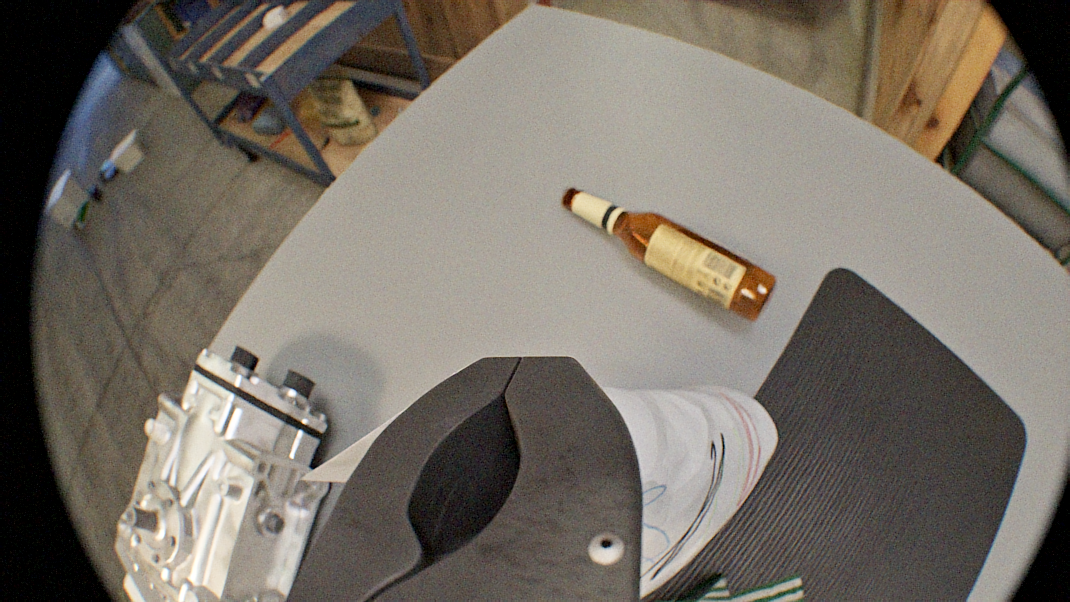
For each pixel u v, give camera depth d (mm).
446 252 490
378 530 80
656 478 206
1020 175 797
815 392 389
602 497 84
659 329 433
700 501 247
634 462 93
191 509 263
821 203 474
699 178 499
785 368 401
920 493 333
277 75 850
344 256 504
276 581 327
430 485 97
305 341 465
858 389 384
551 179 516
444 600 67
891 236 449
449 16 1381
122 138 2348
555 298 456
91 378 1431
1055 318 374
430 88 612
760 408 355
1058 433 316
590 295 454
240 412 304
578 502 84
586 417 108
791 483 359
